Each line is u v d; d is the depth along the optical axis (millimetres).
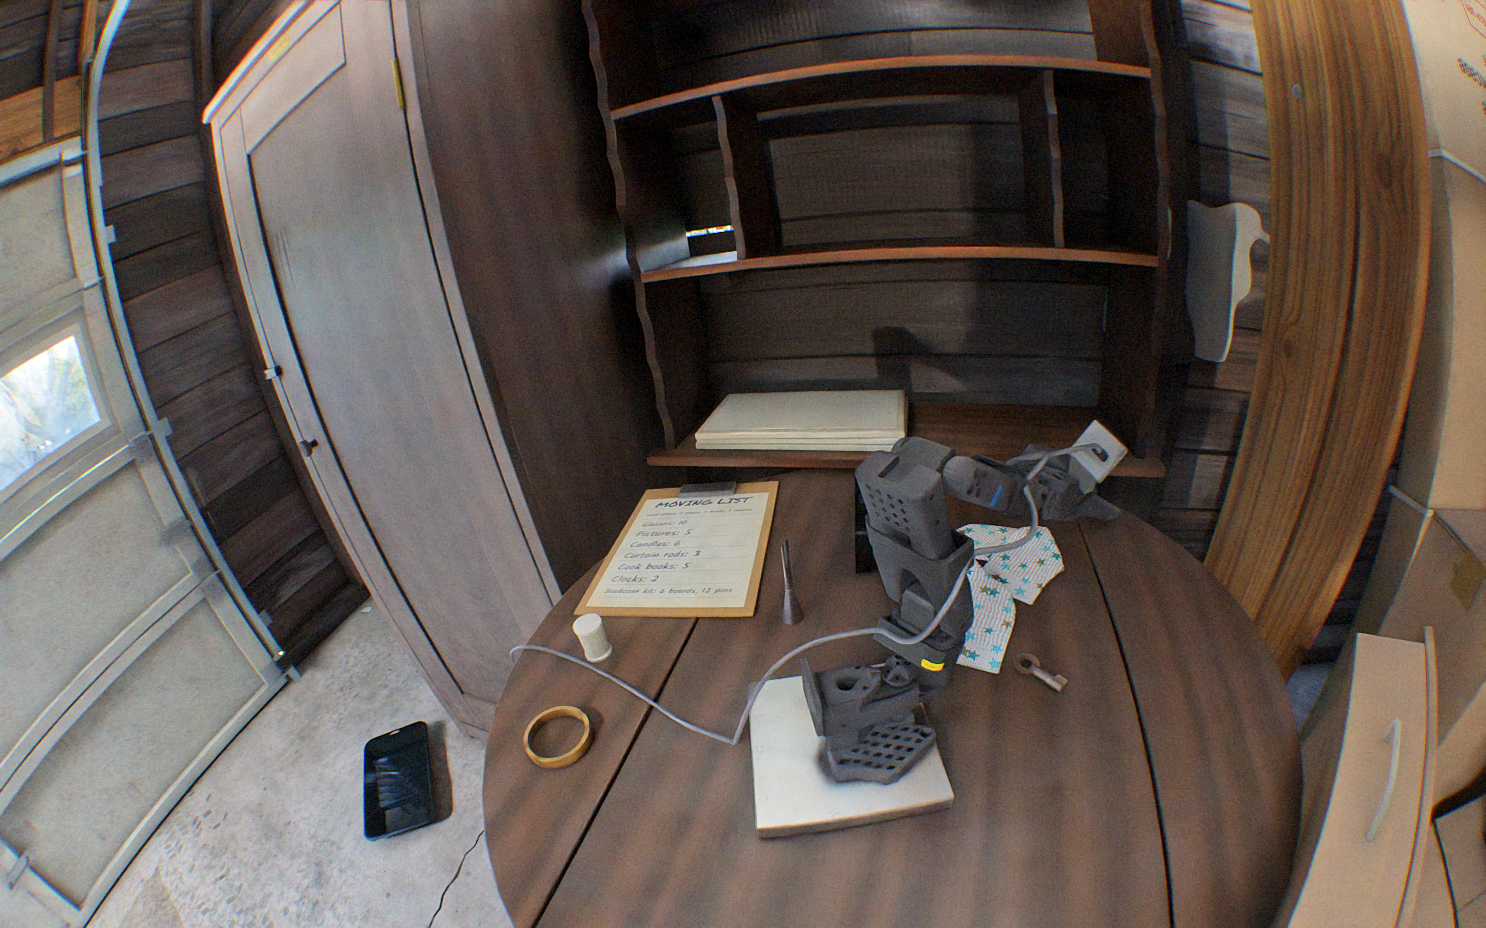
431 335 631
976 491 286
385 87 458
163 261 1064
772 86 620
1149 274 585
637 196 782
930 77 585
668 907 318
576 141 761
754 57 826
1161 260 551
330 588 1903
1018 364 985
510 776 436
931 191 872
